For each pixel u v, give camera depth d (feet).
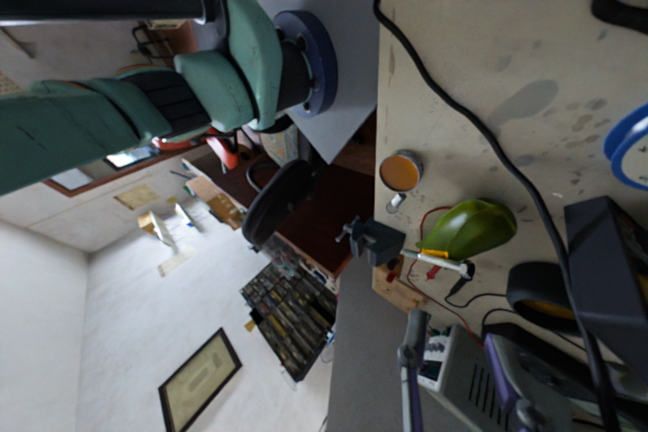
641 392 0.632
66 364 4.648
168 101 0.659
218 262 6.774
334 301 5.041
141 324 5.426
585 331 0.325
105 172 16.337
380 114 0.668
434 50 0.461
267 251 3.681
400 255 1.206
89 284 6.950
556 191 0.487
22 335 4.432
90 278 7.180
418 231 0.958
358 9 0.818
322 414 3.499
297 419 3.501
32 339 4.517
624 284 0.294
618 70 0.323
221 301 5.581
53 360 4.514
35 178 0.351
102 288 6.702
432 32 0.442
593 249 0.361
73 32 6.112
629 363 0.300
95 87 0.482
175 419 3.723
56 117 0.386
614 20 0.289
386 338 1.779
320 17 0.942
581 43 0.329
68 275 6.683
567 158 0.434
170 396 4.012
